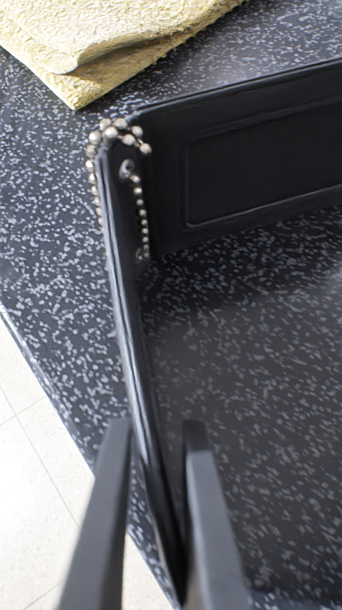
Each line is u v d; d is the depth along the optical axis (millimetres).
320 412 160
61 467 922
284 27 234
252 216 179
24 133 210
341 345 169
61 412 162
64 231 189
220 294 177
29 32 215
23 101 217
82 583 54
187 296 177
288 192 176
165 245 178
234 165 152
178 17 222
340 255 183
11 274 182
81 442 157
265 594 139
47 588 842
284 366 166
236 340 170
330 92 134
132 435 158
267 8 239
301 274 180
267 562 142
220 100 125
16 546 869
